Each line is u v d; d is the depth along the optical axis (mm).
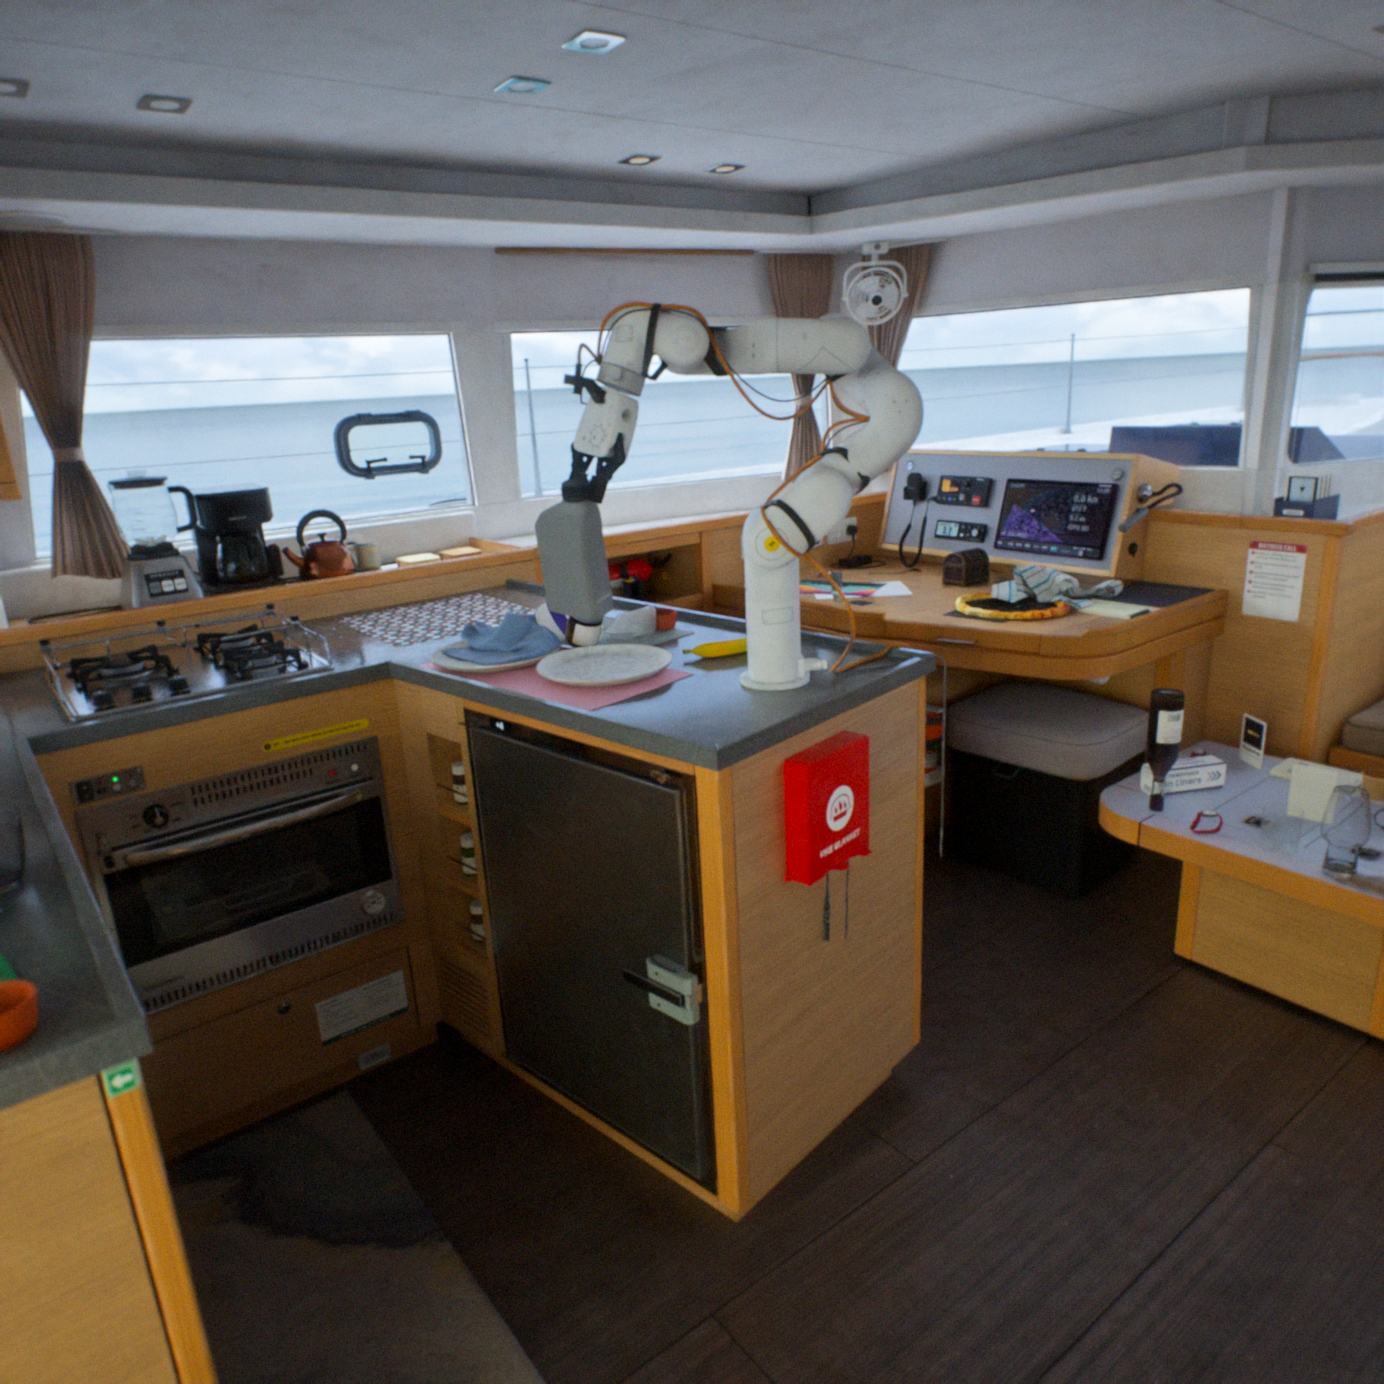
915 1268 1694
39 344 2374
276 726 1940
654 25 1689
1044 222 3152
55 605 2536
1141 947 2580
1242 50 2043
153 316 2574
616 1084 1857
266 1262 1766
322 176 2349
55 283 2369
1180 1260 1683
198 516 2457
